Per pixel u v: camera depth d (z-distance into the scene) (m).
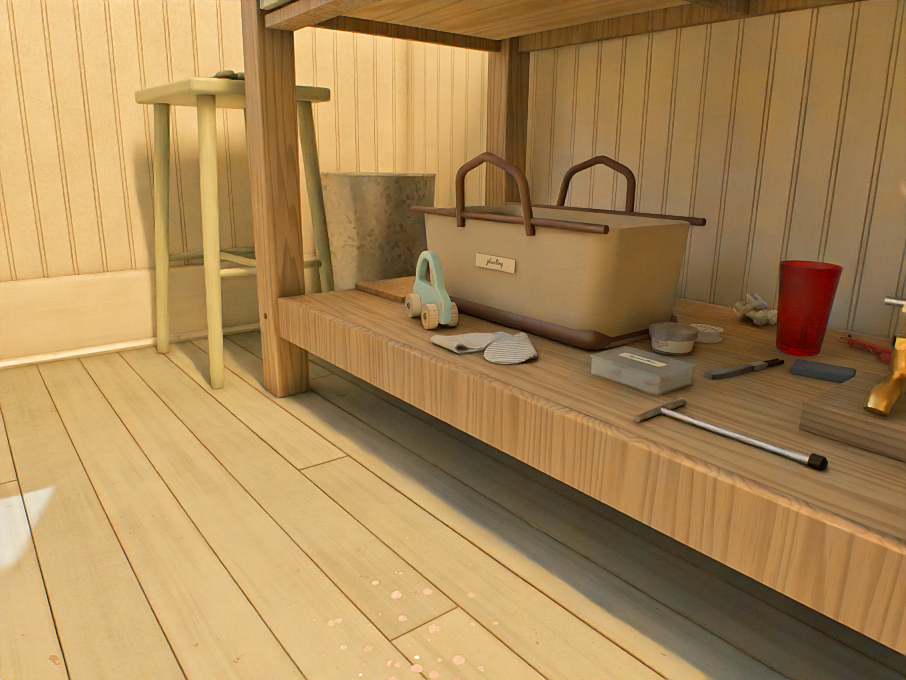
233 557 0.755
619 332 0.906
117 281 1.536
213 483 0.928
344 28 1.203
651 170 1.315
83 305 1.501
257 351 1.573
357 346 0.992
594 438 0.637
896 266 0.991
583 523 0.837
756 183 1.147
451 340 0.879
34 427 1.109
